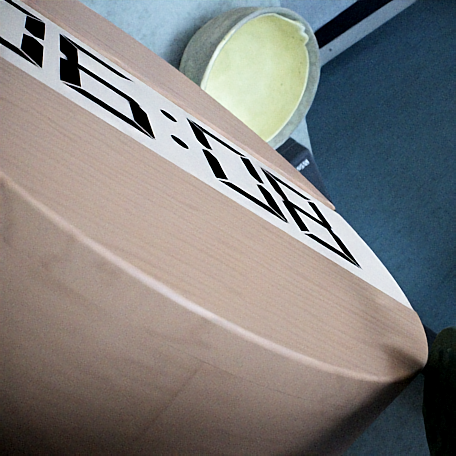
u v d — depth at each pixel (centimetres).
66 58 12.8
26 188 6.9
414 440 64.6
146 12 49.9
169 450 8.3
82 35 15.3
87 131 9.8
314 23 92.7
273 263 10.8
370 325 11.8
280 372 8.3
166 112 15.0
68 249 7.0
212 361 7.8
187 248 8.7
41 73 10.9
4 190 6.8
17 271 7.0
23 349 7.3
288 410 8.8
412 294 81.6
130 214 8.3
